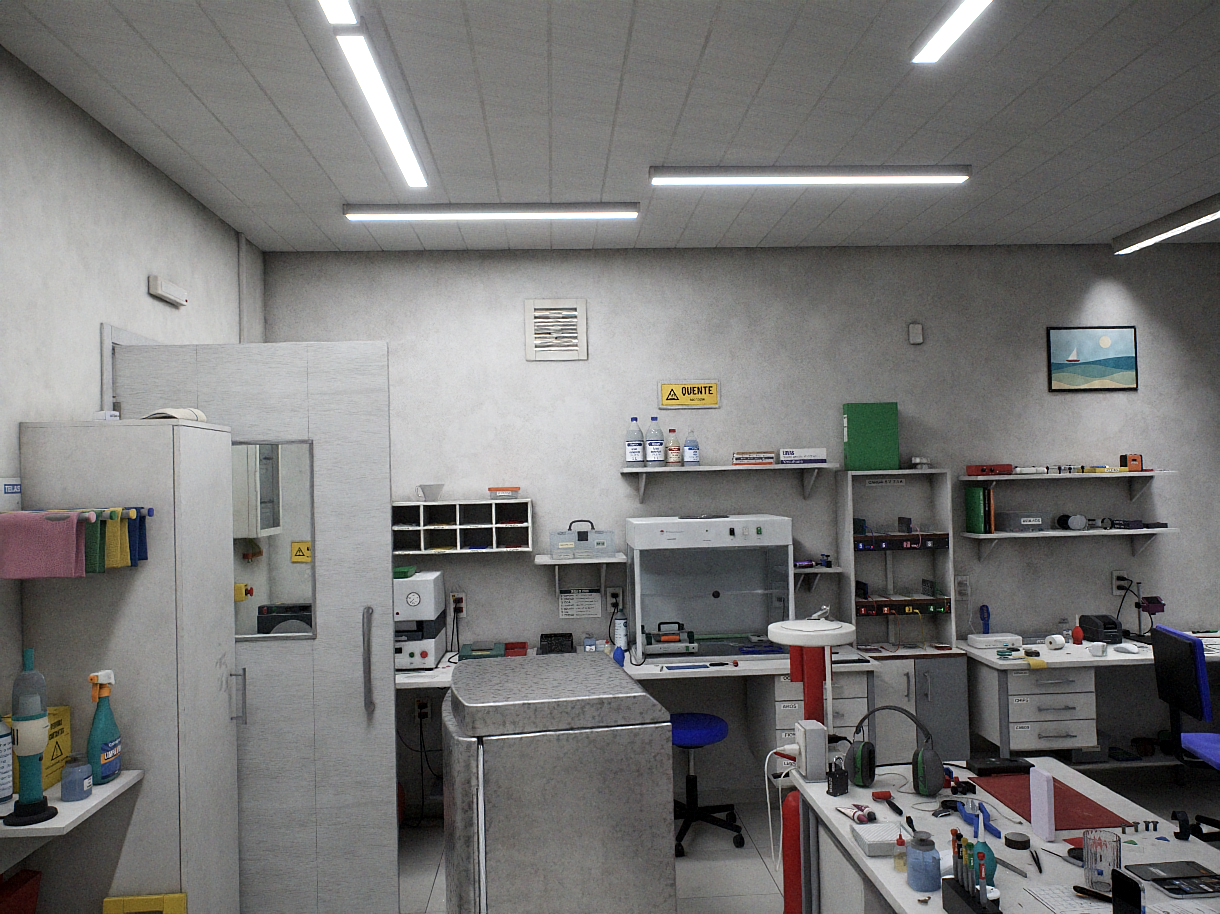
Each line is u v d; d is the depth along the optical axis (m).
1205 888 1.813
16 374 2.439
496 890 2.732
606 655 3.467
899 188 3.816
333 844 2.976
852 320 4.764
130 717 2.448
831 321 4.758
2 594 2.354
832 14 2.351
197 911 2.512
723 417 4.713
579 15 2.323
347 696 2.987
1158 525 4.678
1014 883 1.871
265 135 3.064
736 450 4.714
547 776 2.768
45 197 2.601
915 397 4.777
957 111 3.010
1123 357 4.840
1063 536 4.811
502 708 2.761
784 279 4.747
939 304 4.794
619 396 4.683
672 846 2.834
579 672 3.166
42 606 2.440
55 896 2.428
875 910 2.184
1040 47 2.566
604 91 2.783
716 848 4.121
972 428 4.792
